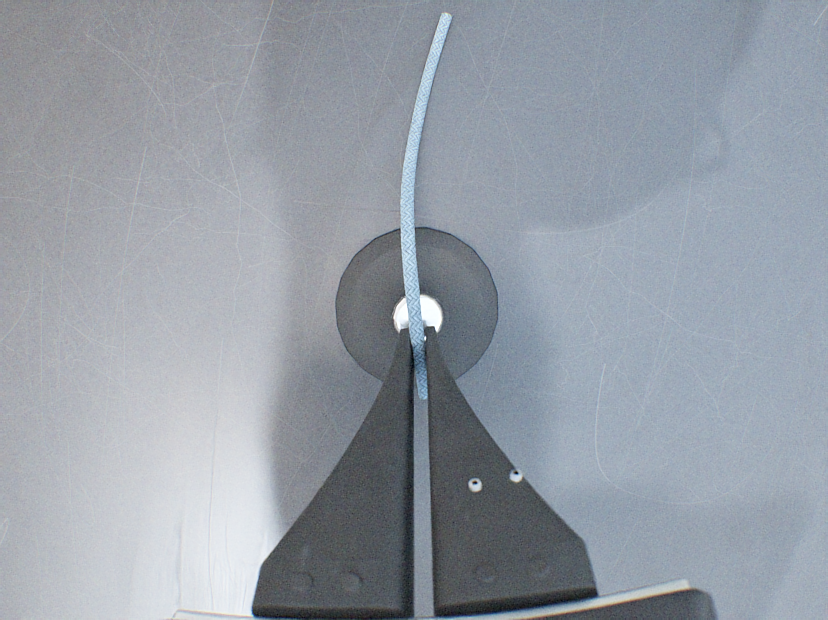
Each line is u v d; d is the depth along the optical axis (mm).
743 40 201
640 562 241
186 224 211
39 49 196
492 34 201
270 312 217
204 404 223
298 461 228
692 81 204
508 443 228
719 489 236
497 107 206
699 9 199
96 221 210
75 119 202
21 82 198
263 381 222
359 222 212
